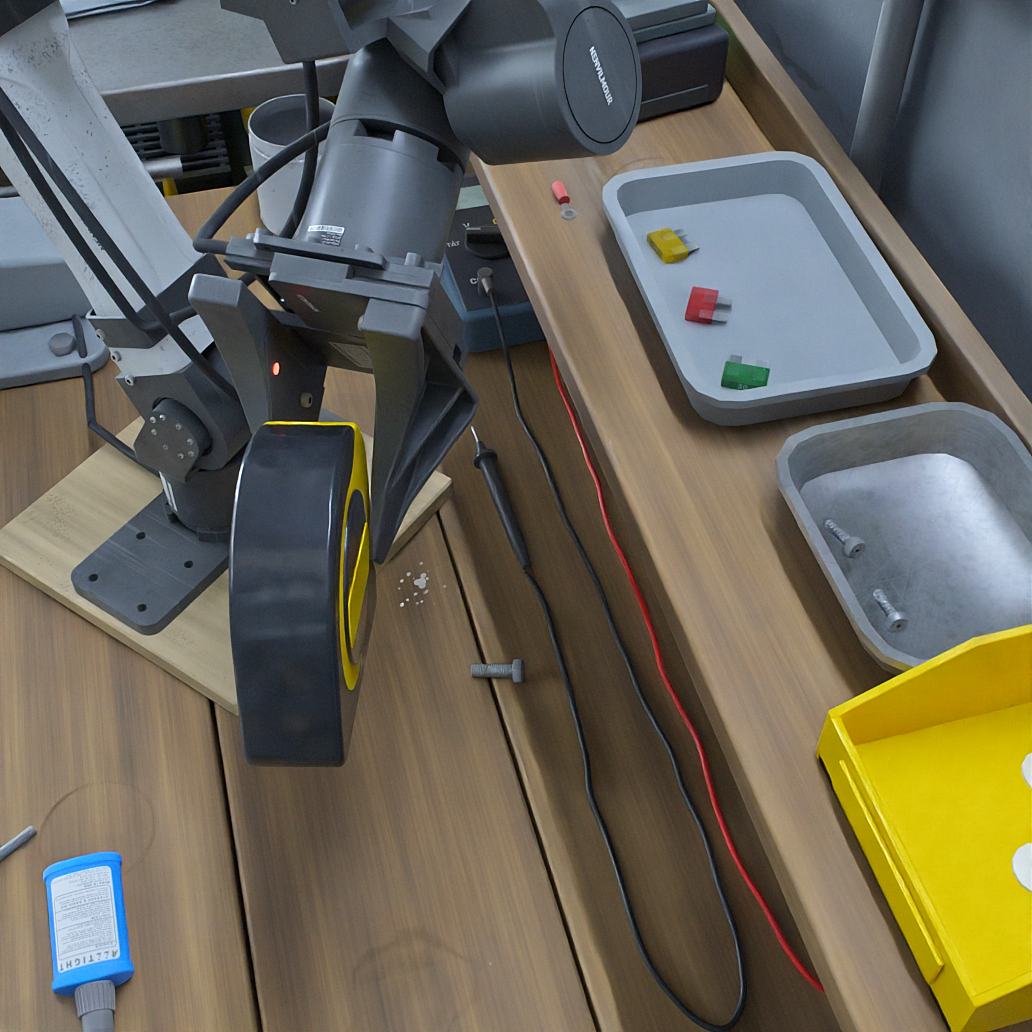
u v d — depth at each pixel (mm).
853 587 502
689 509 536
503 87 494
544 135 498
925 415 531
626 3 698
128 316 703
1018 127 562
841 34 695
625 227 614
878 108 639
